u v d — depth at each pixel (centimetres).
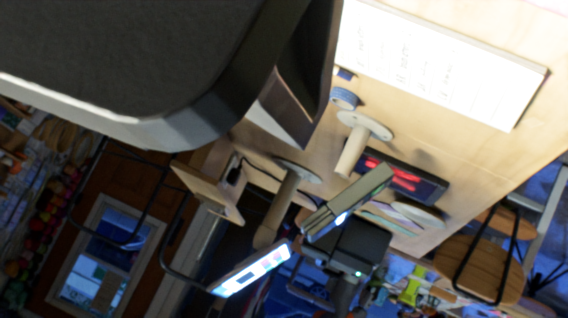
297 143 13.2
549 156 92.7
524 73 72.3
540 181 413.3
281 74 12.2
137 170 634.9
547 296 727.1
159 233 621.5
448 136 103.1
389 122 109.1
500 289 305.5
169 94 5.5
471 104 86.0
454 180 122.4
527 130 88.1
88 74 5.9
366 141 113.9
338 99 106.9
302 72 12.8
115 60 5.8
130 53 5.8
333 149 139.4
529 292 539.0
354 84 100.5
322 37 12.2
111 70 5.8
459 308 436.0
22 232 570.5
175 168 161.3
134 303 611.1
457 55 75.5
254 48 5.6
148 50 5.7
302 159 159.9
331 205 108.4
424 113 98.8
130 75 5.7
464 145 103.6
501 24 67.3
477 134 97.1
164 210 626.6
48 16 6.3
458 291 304.1
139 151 638.4
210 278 630.6
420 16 73.1
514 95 78.3
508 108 82.2
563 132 83.8
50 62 6.1
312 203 208.3
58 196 591.7
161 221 624.0
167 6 5.9
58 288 615.9
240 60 5.5
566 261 559.0
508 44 70.3
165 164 636.1
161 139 5.7
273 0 5.6
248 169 202.9
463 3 66.9
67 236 624.5
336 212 108.2
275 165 180.0
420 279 390.2
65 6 6.3
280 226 636.2
